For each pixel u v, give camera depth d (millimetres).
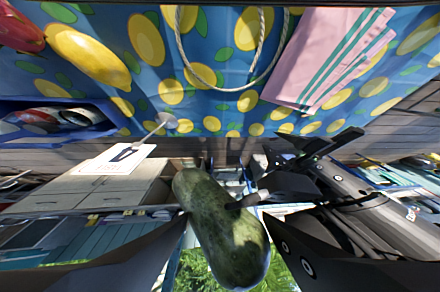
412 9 179
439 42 217
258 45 199
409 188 1229
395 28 196
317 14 173
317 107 321
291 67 231
